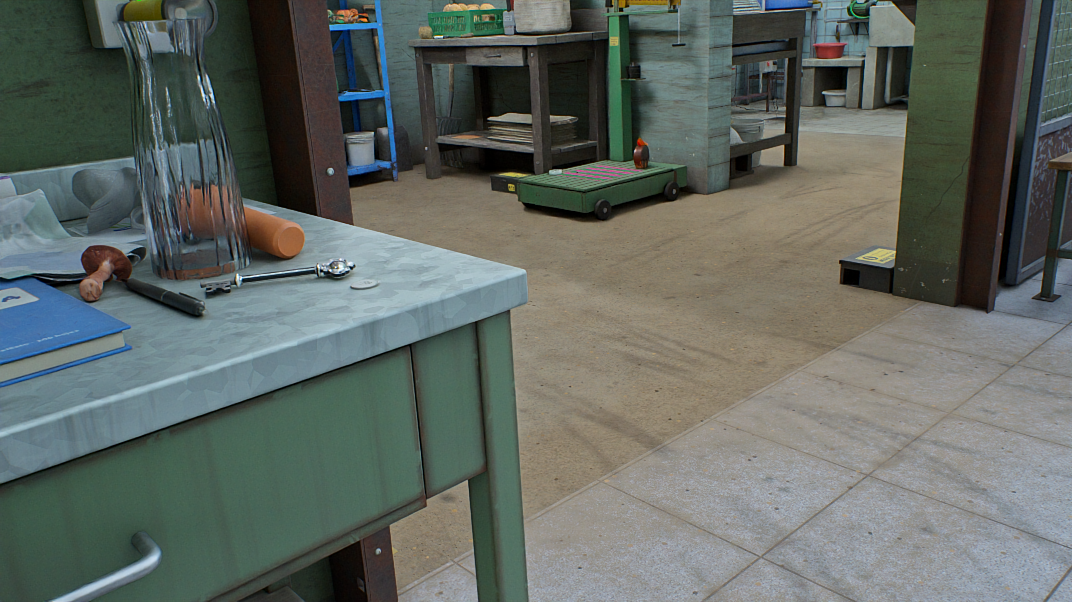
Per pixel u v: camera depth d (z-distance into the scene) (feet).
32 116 3.113
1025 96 9.429
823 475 6.147
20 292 2.144
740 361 8.155
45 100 3.131
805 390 7.484
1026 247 9.828
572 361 8.368
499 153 19.107
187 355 1.820
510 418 2.421
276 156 3.698
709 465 6.357
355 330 1.969
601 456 6.566
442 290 2.158
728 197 14.986
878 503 5.780
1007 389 7.309
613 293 10.294
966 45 8.520
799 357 8.174
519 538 2.544
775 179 16.249
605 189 13.879
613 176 14.457
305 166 3.534
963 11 8.466
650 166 15.184
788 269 10.835
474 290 2.187
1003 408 6.987
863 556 5.247
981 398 7.174
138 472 1.730
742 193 15.234
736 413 7.134
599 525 5.695
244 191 3.692
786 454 6.454
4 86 3.040
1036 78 9.038
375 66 18.872
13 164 3.103
